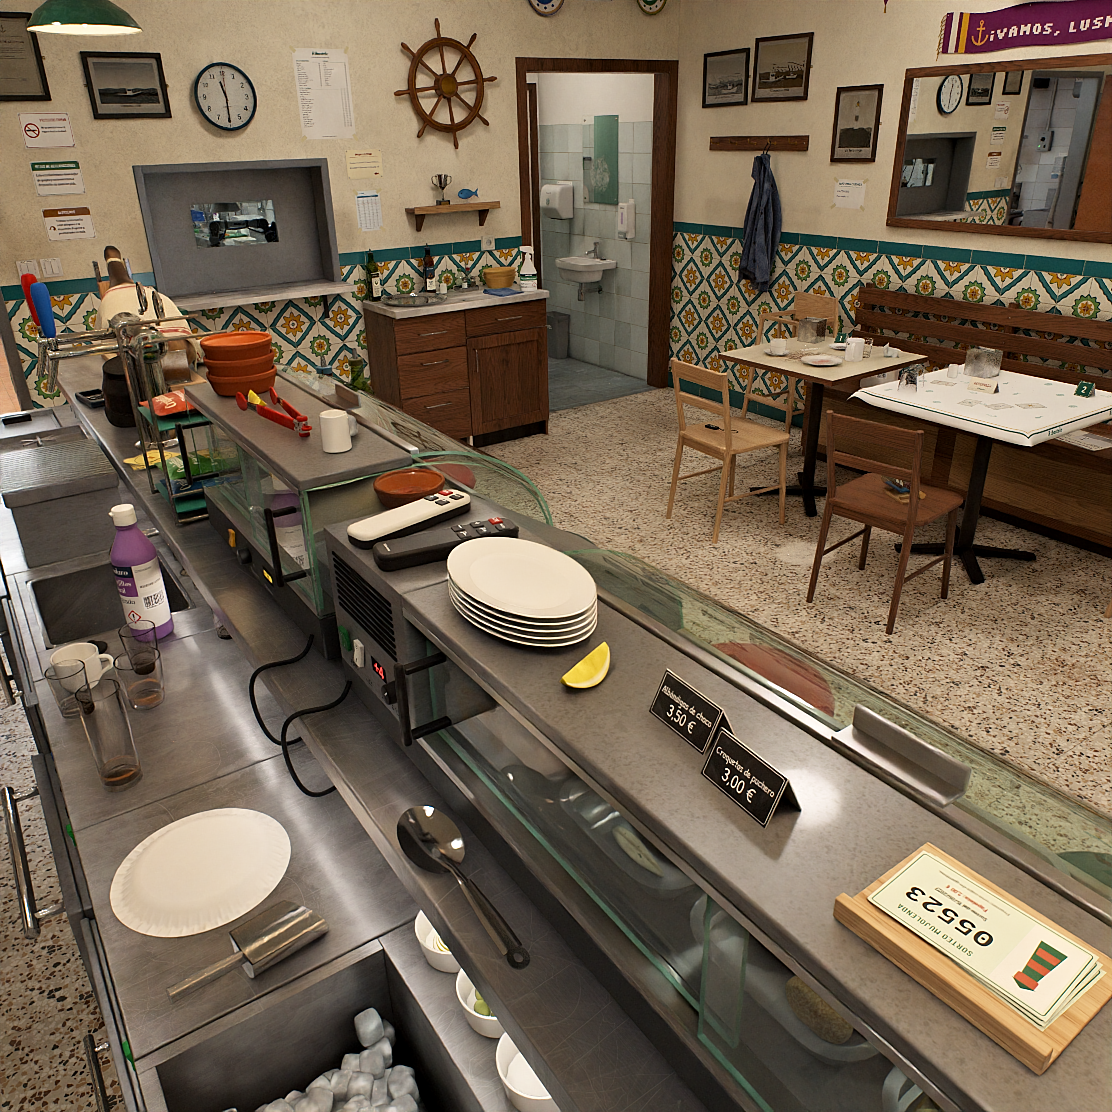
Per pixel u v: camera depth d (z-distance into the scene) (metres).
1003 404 3.519
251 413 1.457
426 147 5.050
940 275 4.651
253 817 1.285
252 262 4.891
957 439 4.353
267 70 4.468
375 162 4.917
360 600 1.075
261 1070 1.033
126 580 1.685
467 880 0.902
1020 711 2.931
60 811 1.529
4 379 7.417
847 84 4.815
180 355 2.687
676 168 6.032
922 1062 0.475
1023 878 0.579
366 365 5.294
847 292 5.152
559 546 1.089
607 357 7.207
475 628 0.888
